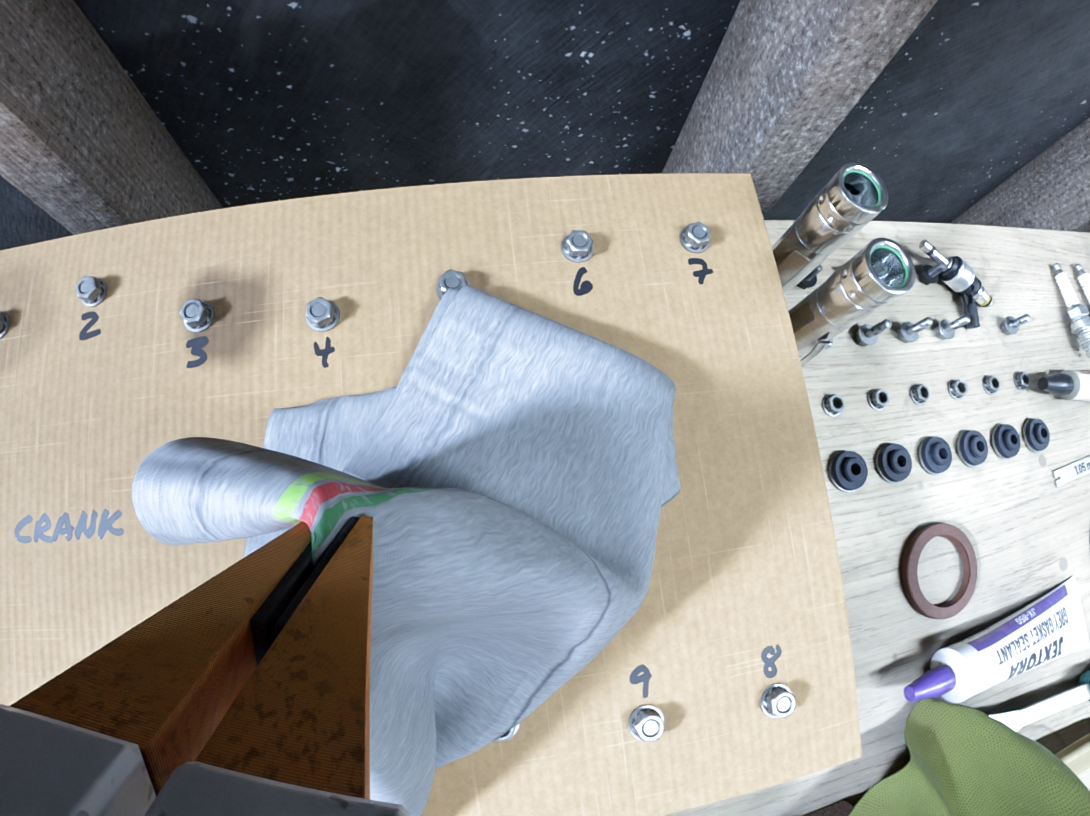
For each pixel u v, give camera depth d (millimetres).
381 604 112
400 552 109
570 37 316
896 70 350
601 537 199
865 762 277
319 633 67
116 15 235
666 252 247
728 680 208
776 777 201
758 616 215
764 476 229
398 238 236
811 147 305
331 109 345
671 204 254
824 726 207
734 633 213
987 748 254
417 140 391
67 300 215
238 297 224
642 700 204
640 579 191
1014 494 325
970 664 263
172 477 106
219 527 102
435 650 170
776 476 229
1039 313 362
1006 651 269
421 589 116
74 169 232
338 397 212
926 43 322
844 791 273
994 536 317
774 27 266
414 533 112
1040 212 470
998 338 351
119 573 193
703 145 380
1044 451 335
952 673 267
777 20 262
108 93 256
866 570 303
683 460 227
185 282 223
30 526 192
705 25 312
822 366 329
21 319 211
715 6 297
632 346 236
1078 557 320
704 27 314
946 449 315
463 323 215
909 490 317
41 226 386
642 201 252
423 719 163
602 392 207
